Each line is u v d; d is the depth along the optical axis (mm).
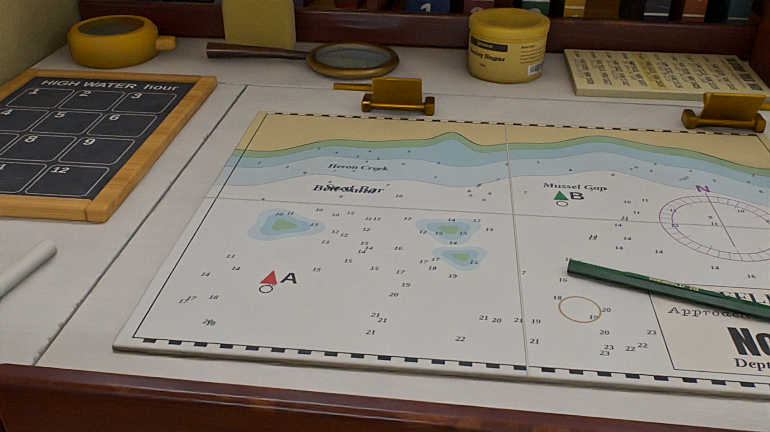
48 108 596
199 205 478
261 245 431
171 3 763
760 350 354
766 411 326
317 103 625
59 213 458
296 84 663
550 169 515
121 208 474
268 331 365
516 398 332
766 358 349
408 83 581
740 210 467
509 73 659
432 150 539
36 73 659
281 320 372
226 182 496
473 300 387
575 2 730
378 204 472
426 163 522
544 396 333
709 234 443
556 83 667
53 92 625
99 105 601
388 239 437
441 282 400
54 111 590
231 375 344
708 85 643
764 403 330
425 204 472
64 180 491
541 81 672
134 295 396
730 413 325
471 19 665
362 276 405
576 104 626
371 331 365
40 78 653
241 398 302
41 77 655
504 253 425
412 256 422
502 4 895
